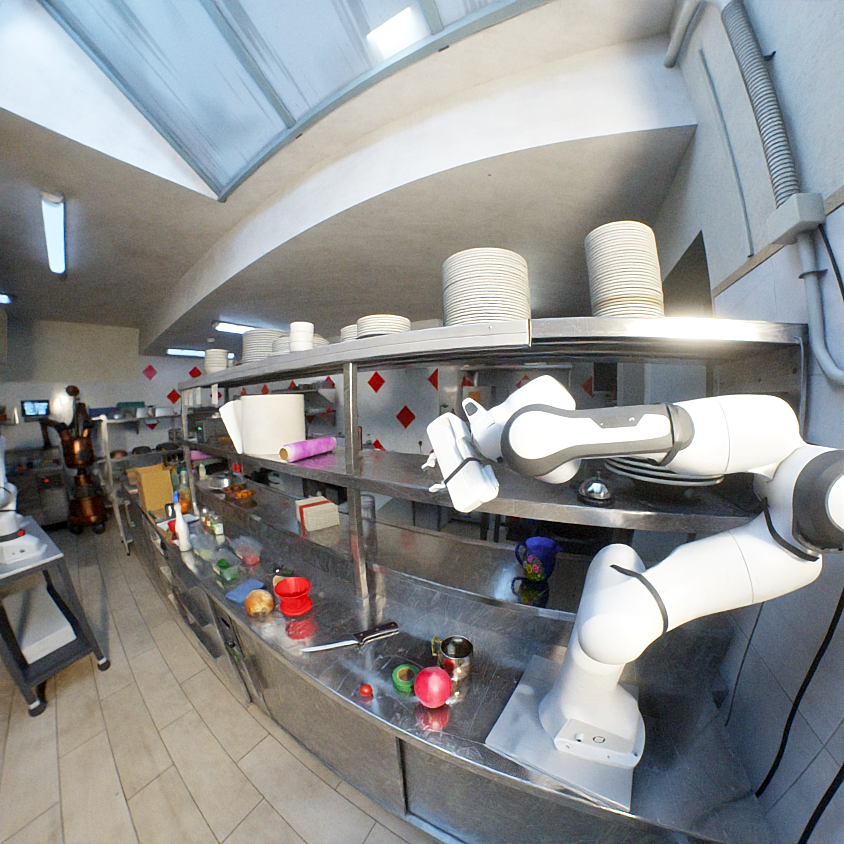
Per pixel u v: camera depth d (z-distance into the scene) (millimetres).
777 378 361
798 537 177
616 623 272
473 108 770
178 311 2247
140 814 428
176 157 1002
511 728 398
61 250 1148
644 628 259
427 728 421
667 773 249
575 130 628
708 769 232
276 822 525
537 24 476
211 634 930
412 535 1109
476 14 476
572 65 567
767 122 231
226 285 1762
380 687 526
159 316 2663
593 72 544
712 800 192
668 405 279
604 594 320
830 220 205
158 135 879
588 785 263
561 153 713
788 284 317
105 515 2442
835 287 222
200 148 1002
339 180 1115
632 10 377
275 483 3295
